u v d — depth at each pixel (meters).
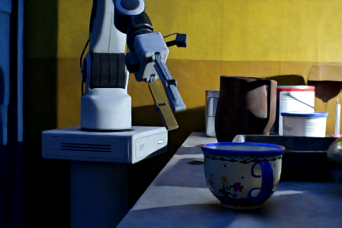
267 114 1.245
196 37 1.882
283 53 1.857
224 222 0.624
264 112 1.282
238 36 1.868
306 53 1.850
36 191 1.964
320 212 0.675
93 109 1.550
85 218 1.560
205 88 1.888
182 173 0.978
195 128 1.898
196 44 1.883
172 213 0.666
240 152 0.658
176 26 1.887
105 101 1.554
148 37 1.187
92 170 1.548
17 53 1.888
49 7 1.925
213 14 1.873
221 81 1.298
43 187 1.961
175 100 1.120
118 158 1.494
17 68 1.891
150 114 1.910
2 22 1.837
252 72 1.870
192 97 1.894
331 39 1.839
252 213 0.670
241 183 0.665
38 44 1.936
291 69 1.857
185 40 1.229
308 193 0.799
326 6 1.835
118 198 1.578
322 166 0.896
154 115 1.909
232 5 1.865
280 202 0.735
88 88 1.575
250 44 1.866
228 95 1.275
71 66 1.928
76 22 1.919
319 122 1.334
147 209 0.687
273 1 1.851
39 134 1.952
